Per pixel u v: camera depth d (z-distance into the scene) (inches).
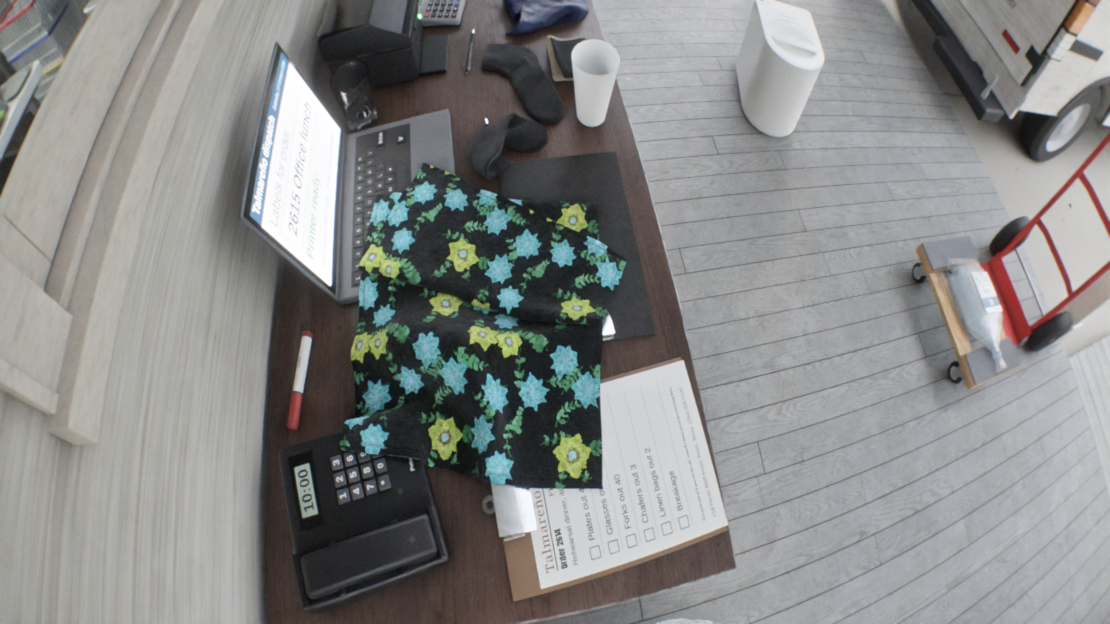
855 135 77.32
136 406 15.23
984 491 51.69
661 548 23.94
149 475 15.33
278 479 24.90
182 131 19.69
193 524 17.86
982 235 69.86
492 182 33.21
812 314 62.57
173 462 17.34
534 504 24.82
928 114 82.06
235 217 24.94
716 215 68.67
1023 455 53.35
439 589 23.09
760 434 56.00
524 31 39.49
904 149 76.97
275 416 26.36
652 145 73.71
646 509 24.75
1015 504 50.49
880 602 47.22
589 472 25.36
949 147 78.56
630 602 48.64
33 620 8.09
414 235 30.05
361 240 30.40
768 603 48.13
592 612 48.24
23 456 9.11
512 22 40.63
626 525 24.43
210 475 19.83
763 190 70.91
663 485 25.25
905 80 85.97
